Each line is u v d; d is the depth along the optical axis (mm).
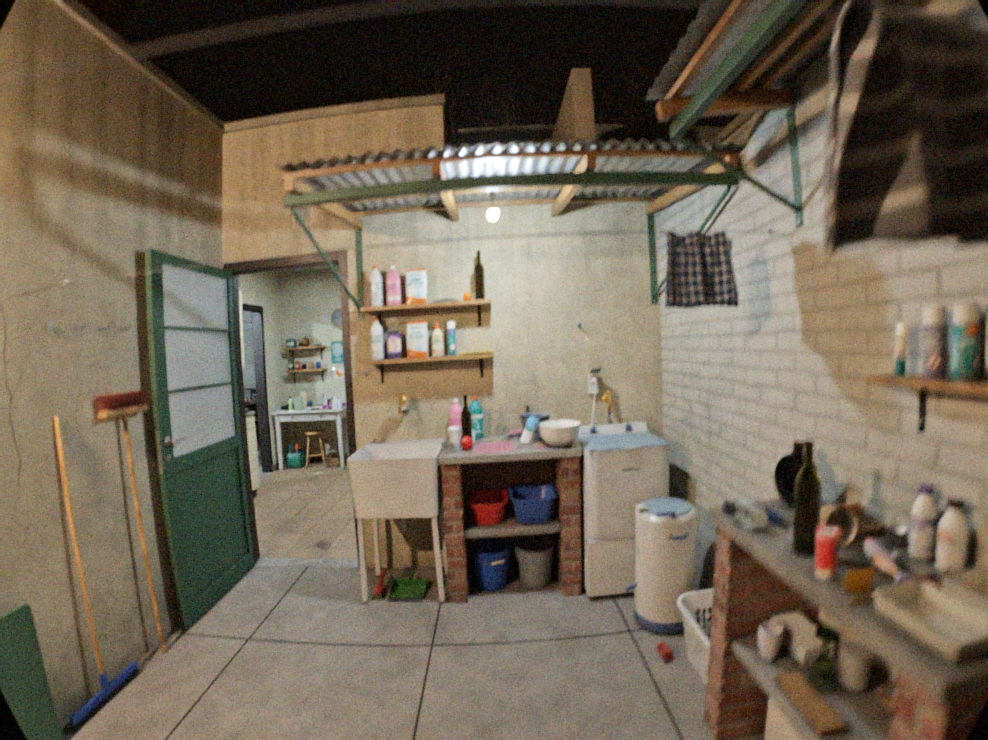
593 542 2696
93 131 1961
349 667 2177
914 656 724
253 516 3438
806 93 1498
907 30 480
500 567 2923
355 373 3271
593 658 2180
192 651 2214
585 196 3042
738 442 2195
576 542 2793
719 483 2410
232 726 1723
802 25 1168
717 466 2433
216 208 3133
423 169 2287
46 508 1662
